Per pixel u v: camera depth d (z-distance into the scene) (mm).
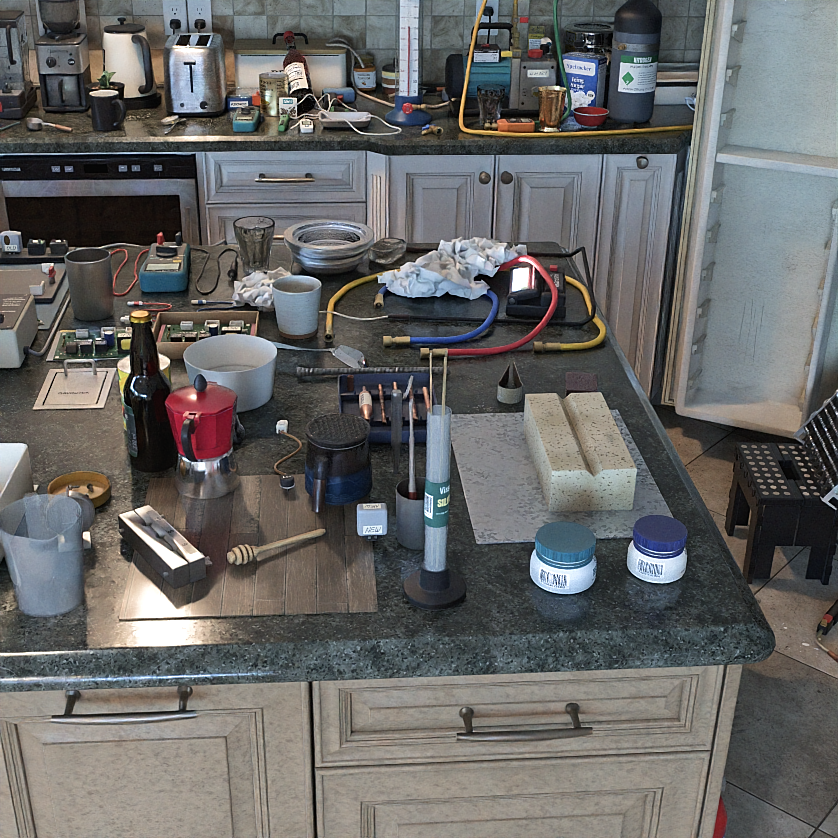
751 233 3433
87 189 3417
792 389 3573
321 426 1657
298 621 1450
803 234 3374
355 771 1515
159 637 1418
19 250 2475
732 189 3404
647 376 3770
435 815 1571
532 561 1519
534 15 3903
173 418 1643
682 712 1522
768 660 2852
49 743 1465
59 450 1803
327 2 3836
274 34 3867
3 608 1462
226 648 1409
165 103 3554
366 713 1484
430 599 1473
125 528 1577
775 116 3275
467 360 2101
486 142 3369
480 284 2349
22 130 3389
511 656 1423
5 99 3451
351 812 1550
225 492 1691
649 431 1884
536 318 2268
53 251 2481
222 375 1872
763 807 2442
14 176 3386
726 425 3885
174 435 1672
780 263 3434
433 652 1421
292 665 1403
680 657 1436
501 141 3373
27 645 1401
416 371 2041
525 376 2049
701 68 3289
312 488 1665
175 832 1542
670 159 3462
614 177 3470
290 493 1701
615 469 1644
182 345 2077
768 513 3032
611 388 2014
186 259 2414
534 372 2063
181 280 2343
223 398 1650
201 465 1666
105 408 1923
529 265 2512
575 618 1463
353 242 2502
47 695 1433
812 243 3374
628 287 3628
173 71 3473
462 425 1885
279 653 1411
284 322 2154
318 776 1514
